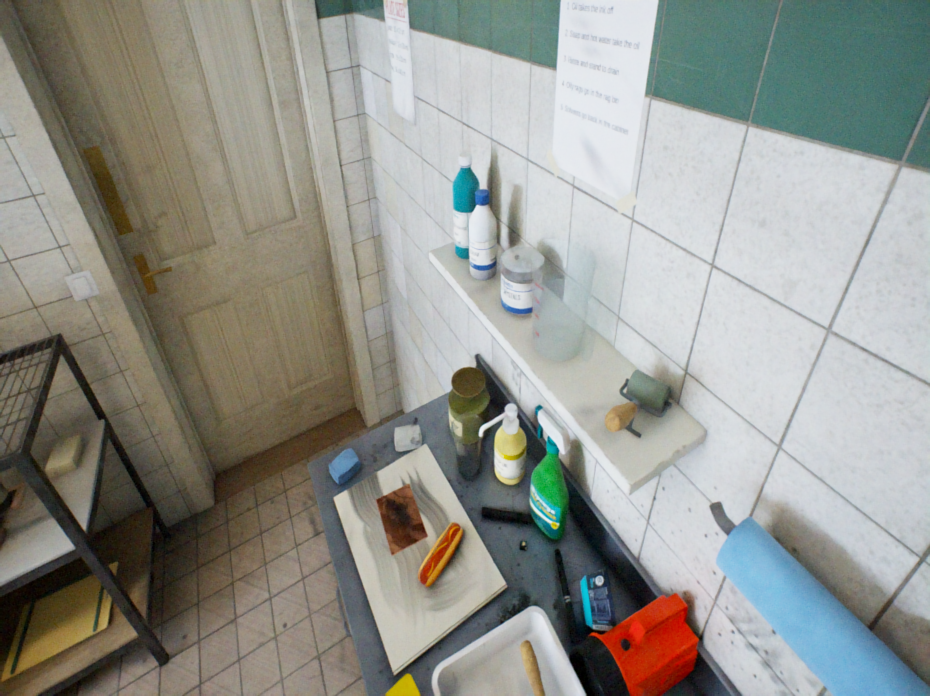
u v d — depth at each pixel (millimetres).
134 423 2029
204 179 1931
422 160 1525
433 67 1282
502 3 928
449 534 1079
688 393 735
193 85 1784
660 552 895
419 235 1733
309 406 2651
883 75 434
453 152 1299
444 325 1724
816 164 498
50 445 1815
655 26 631
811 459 581
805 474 593
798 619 530
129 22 1628
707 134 601
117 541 2042
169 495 2254
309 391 2610
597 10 712
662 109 653
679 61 611
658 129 667
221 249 2076
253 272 2187
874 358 495
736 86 553
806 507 603
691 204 647
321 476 1282
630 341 829
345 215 2117
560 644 883
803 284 539
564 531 1093
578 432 750
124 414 1993
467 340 1550
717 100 578
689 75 604
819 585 541
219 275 2116
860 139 460
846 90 461
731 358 649
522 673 902
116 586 1617
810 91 488
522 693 878
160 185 1865
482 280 1070
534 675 833
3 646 1766
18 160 1507
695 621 852
